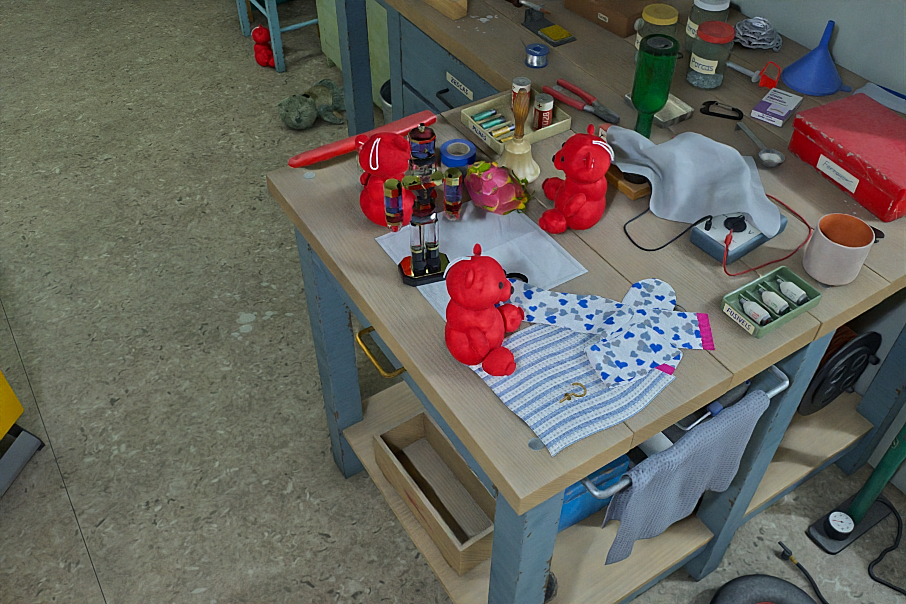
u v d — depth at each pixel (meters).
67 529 1.894
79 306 2.401
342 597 1.785
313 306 1.599
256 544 1.871
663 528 1.301
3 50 3.459
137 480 1.988
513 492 0.974
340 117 3.056
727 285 1.218
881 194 1.309
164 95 3.216
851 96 1.452
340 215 1.327
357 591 1.794
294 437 2.080
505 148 1.374
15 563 1.834
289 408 2.144
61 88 3.248
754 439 1.451
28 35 3.553
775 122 1.515
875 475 1.778
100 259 2.545
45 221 2.672
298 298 2.430
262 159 2.920
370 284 1.215
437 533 1.602
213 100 3.192
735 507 1.599
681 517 1.312
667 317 1.165
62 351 2.278
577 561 1.636
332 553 1.857
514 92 1.507
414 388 1.250
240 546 1.868
